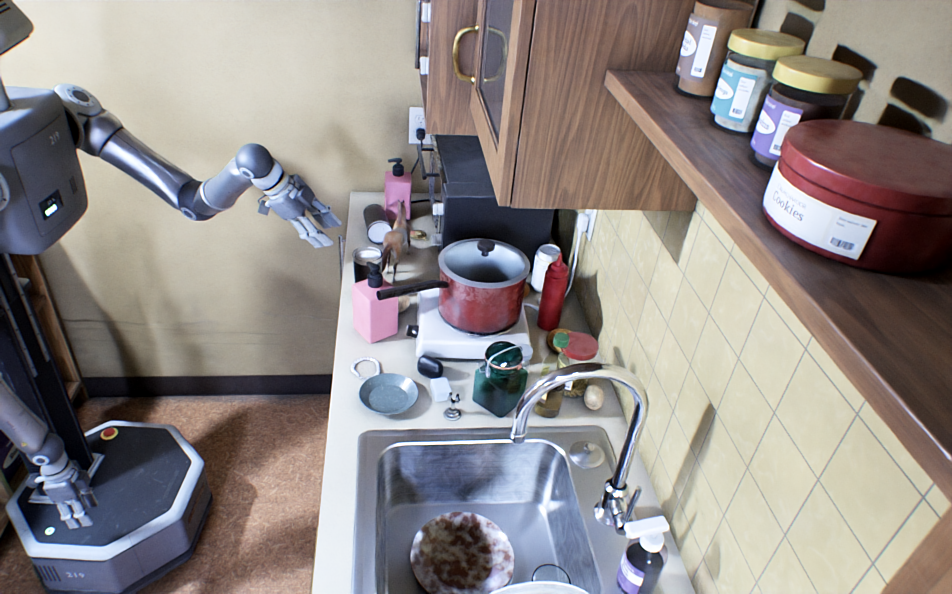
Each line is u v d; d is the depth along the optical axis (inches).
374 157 81.79
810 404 30.69
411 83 76.78
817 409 30.20
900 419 15.54
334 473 47.88
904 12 25.54
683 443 43.80
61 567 69.79
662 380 47.13
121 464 78.07
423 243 75.00
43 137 51.51
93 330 93.34
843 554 28.48
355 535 43.70
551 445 51.63
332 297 93.73
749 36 27.71
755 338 35.27
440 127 55.78
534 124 37.83
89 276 88.10
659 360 47.65
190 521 76.74
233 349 97.65
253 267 89.60
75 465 62.09
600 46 35.55
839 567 28.73
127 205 82.57
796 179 20.79
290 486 89.49
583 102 37.32
